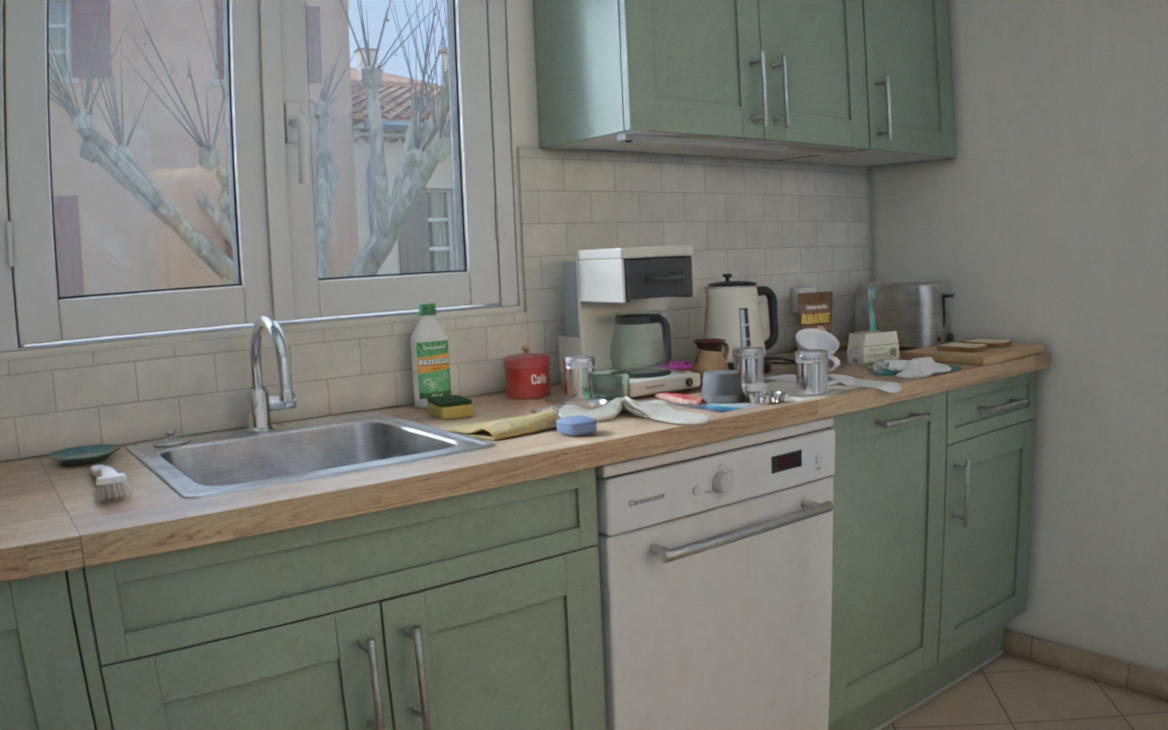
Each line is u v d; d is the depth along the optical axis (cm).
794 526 185.1
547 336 217.5
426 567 137.8
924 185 270.0
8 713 103.4
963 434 224.5
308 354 183.2
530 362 198.0
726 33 201.9
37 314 152.9
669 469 162.8
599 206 223.4
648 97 189.0
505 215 209.7
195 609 117.9
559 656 155.1
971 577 235.1
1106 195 224.9
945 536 223.5
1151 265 217.5
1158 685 223.3
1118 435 229.9
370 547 132.9
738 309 220.6
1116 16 214.5
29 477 136.6
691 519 167.6
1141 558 227.0
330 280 186.5
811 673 193.2
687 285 197.8
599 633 158.9
